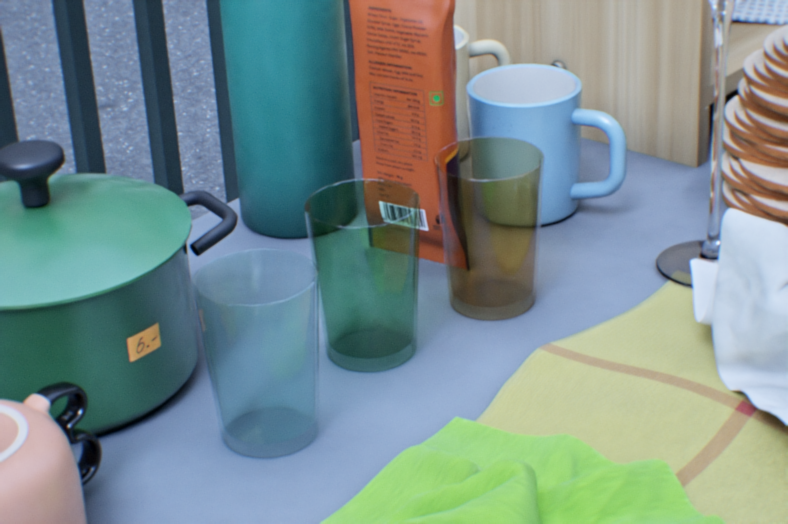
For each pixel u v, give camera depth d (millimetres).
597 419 944
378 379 997
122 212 963
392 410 966
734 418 941
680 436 927
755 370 973
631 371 990
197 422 965
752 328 945
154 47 2069
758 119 1126
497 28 1312
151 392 960
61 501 819
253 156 1146
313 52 1111
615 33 1240
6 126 1932
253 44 1107
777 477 889
